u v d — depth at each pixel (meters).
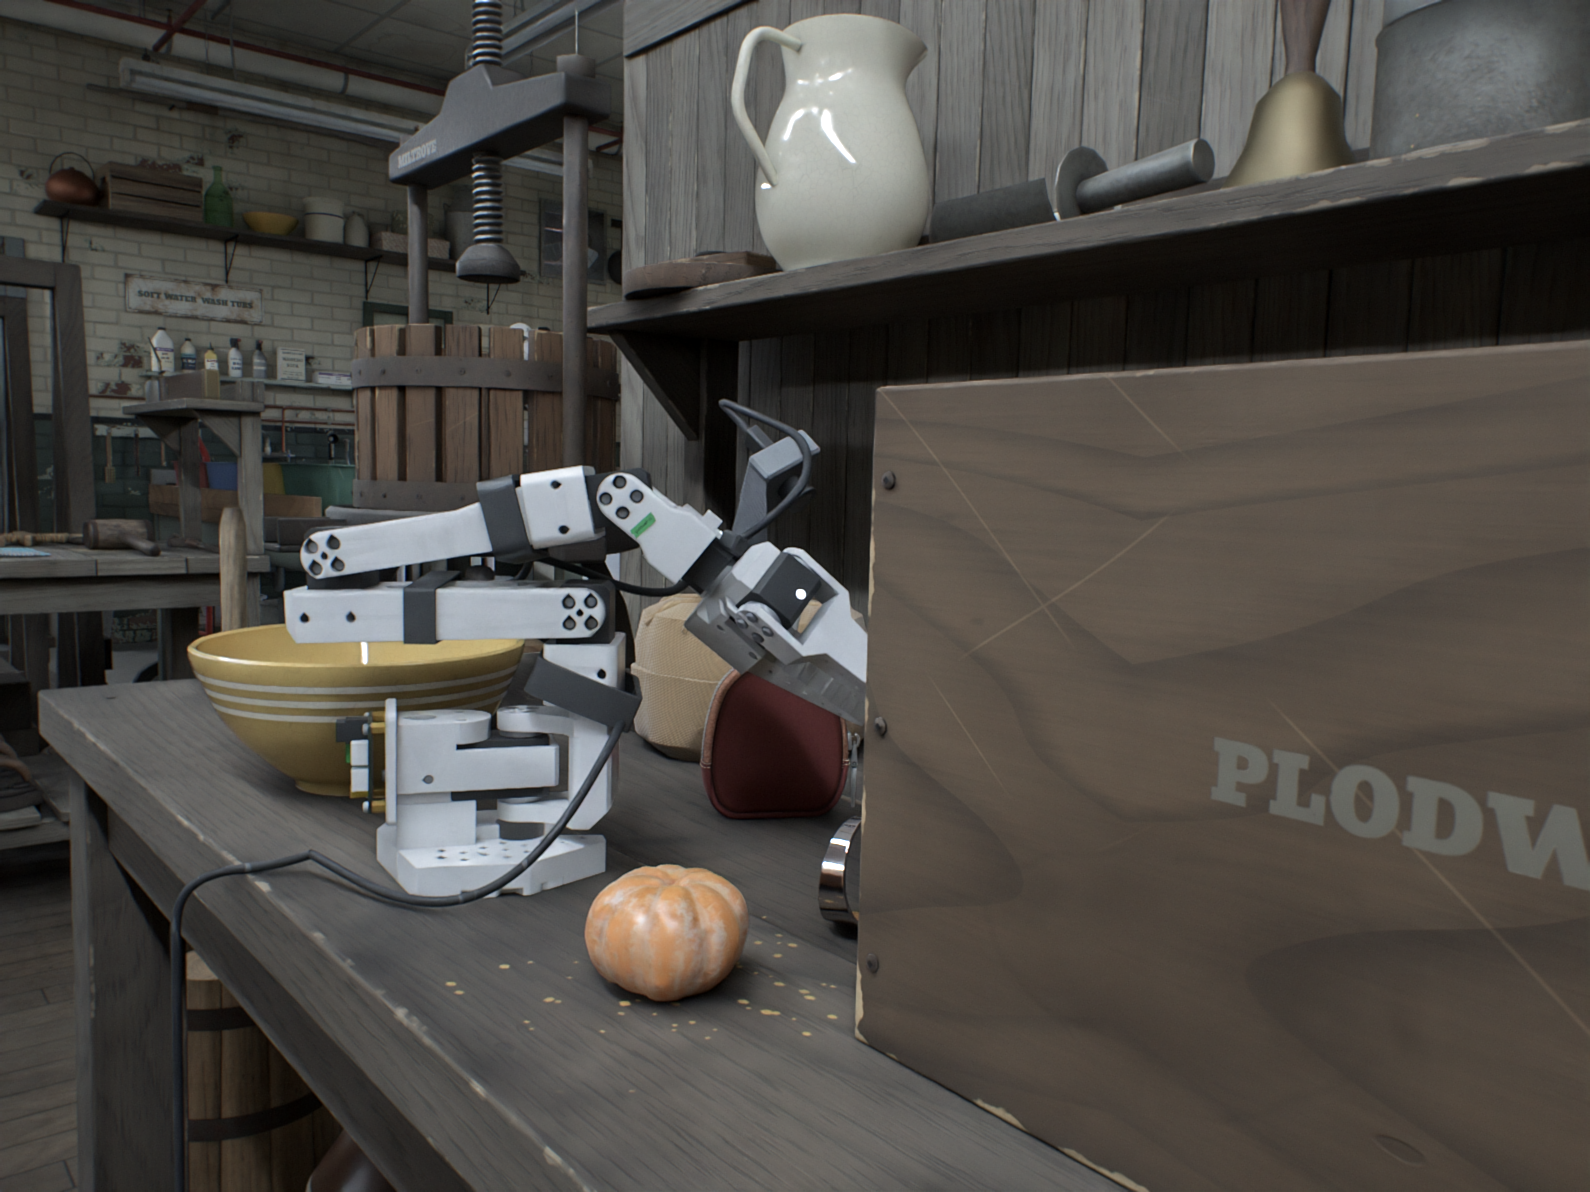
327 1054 0.582
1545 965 0.250
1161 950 0.320
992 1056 0.368
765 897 0.557
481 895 0.518
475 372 0.926
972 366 1.122
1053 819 0.346
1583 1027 0.246
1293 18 0.722
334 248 7.034
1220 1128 0.309
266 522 0.946
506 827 0.601
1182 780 0.313
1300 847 0.289
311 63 6.341
